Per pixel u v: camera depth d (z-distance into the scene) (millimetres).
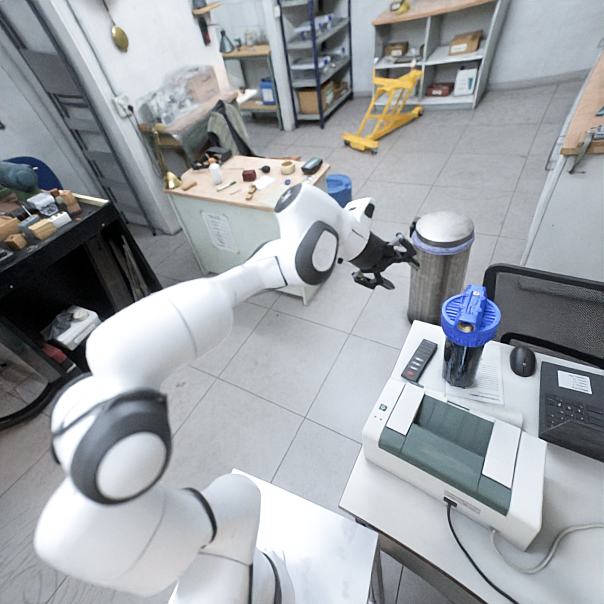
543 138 3494
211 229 2502
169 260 3196
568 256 2058
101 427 410
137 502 493
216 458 1879
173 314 483
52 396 2339
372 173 3646
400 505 947
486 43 3816
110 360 448
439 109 4379
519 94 4222
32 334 2051
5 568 1763
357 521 1110
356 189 3491
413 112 4271
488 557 864
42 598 1656
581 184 1817
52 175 2991
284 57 4302
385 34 4440
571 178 1817
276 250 667
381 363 2097
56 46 2578
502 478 816
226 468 1835
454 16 4195
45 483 1969
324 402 1987
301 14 4399
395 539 903
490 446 866
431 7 3916
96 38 2592
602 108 1867
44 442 2136
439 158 3608
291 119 4702
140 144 2994
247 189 2249
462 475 828
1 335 1755
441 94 4369
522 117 3851
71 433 435
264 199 2107
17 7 2623
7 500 1956
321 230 625
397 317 2313
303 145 4405
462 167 3418
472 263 2535
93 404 429
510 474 820
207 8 3106
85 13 2529
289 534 941
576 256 2040
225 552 602
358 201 744
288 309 2526
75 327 1863
